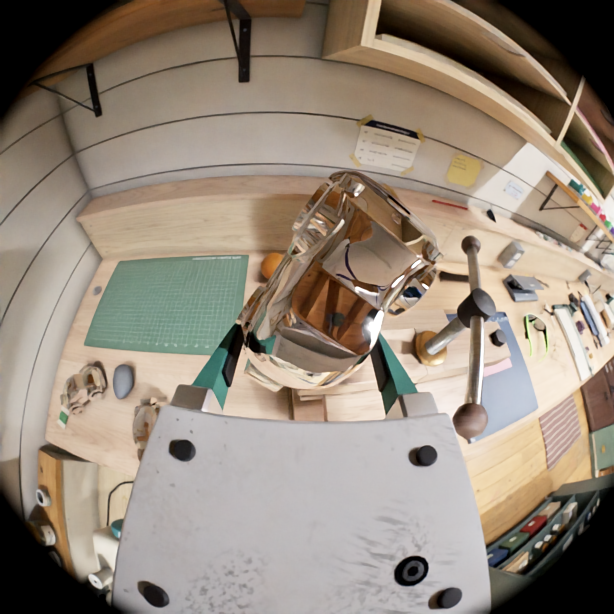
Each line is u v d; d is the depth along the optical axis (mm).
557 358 494
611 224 392
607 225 420
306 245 97
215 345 471
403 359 272
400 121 422
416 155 498
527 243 624
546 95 117
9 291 216
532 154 406
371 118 421
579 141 171
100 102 262
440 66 124
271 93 366
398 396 80
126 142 383
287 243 632
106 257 581
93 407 344
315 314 85
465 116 376
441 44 175
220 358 96
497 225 577
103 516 285
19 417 195
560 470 857
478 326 178
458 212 562
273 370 101
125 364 399
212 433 52
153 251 599
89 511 255
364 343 89
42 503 133
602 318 732
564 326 599
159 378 415
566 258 679
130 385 377
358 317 91
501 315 598
